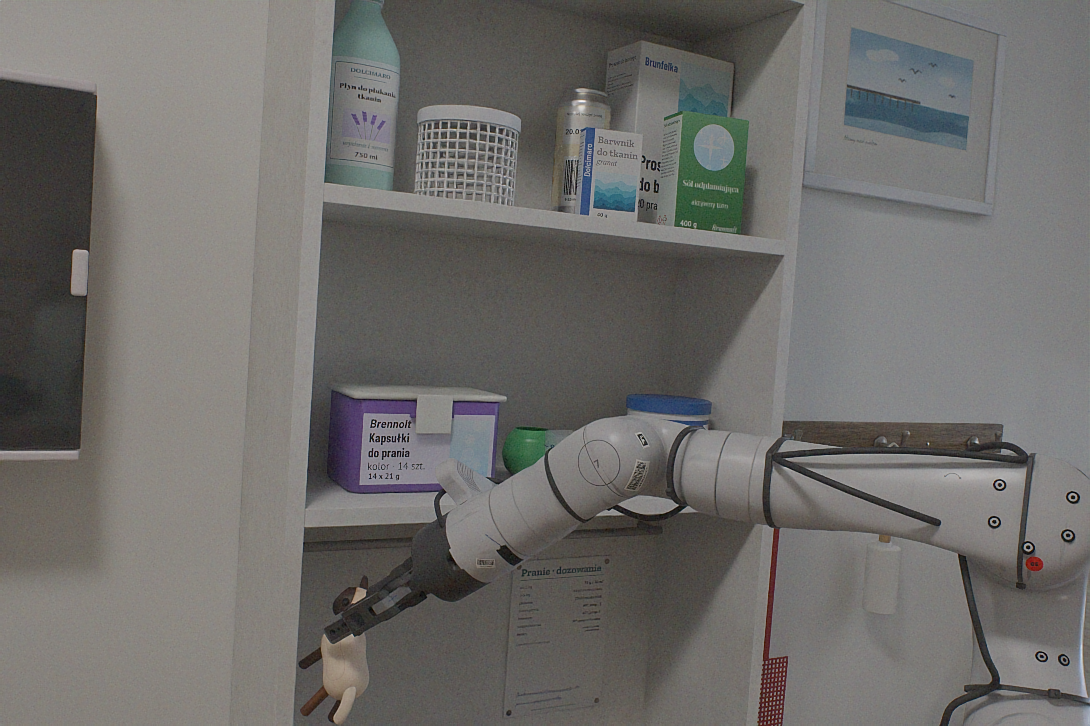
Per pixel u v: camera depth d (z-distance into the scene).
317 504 0.950
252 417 1.078
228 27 1.077
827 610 1.560
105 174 1.032
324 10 0.898
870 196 1.514
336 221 1.128
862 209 1.529
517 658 1.293
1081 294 1.796
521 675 1.298
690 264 1.340
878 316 1.562
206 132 1.075
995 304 1.689
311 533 1.156
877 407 1.576
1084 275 1.796
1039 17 1.687
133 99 1.039
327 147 1.020
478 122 1.003
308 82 0.906
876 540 1.598
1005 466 0.667
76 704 1.057
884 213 1.552
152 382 1.069
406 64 1.166
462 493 0.897
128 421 1.061
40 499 1.026
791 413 1.493
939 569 1.674
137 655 1.083
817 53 1.435
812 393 1.510
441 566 0.861
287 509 0.917
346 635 0.909
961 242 1.638
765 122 1.211
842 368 1.535
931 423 1.617
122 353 1.053
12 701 1.028
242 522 1.107
